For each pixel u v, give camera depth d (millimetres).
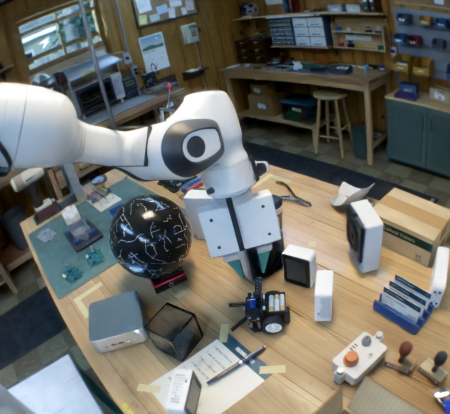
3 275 2252
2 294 2376
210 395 586
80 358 1762
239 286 826
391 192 868
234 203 606
